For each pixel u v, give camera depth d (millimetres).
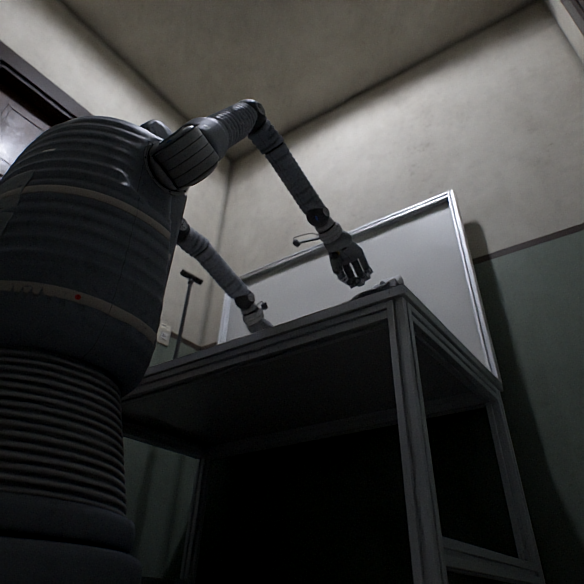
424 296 1938
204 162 1127
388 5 2701
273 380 1511
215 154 1163
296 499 1868
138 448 2131
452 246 1991
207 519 2043
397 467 1720
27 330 832
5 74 2263
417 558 811
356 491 1755
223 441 2028
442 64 2840
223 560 1900
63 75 2521
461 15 2743
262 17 2759
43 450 738
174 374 1436
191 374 1386
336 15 2747
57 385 825
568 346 1622
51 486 714
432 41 2866
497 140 2287
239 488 2039
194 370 1403
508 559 1081
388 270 2115
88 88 2639
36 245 897
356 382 1520
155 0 2687
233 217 3200
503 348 1740
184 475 2243
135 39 2868
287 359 1389
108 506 785
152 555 2013
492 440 1596
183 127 1143
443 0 2677
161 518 2106
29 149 1129
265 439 1945
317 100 3195
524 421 1573
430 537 816
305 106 3233
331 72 3032
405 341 1047
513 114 2320
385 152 2695
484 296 1891
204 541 1994
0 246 900
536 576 1206
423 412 974
